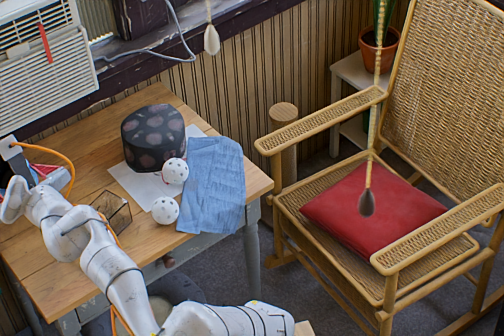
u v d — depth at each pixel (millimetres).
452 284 2790
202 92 2668
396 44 2800
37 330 2711
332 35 2932
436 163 2495
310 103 3081
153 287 2717
